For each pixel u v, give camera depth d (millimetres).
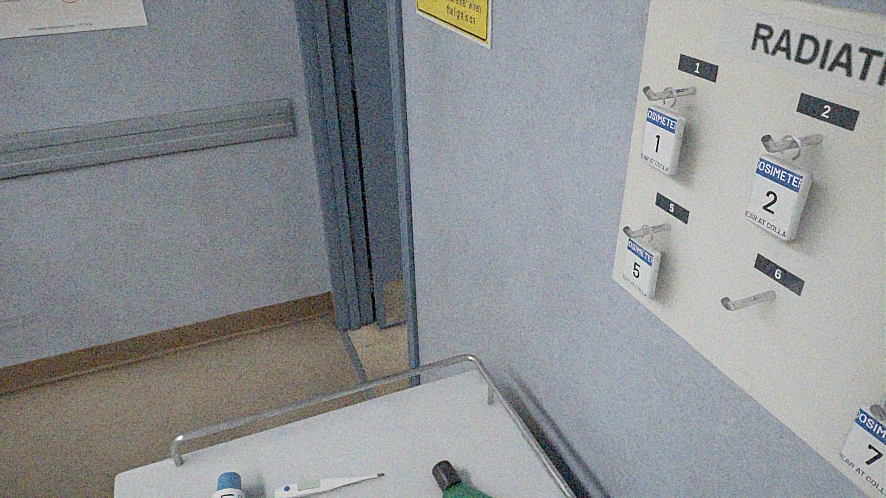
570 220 706
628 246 548
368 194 2237
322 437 818
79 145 1990
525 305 864
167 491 751
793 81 395
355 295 2476
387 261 2401
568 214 707
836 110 372
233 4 1984
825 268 402
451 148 999
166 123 2053
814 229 403
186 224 2258
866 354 388
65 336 2283
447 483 725
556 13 646
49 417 2174
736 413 522
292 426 836
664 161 482
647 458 661
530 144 755
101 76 1941
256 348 2468
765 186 399
